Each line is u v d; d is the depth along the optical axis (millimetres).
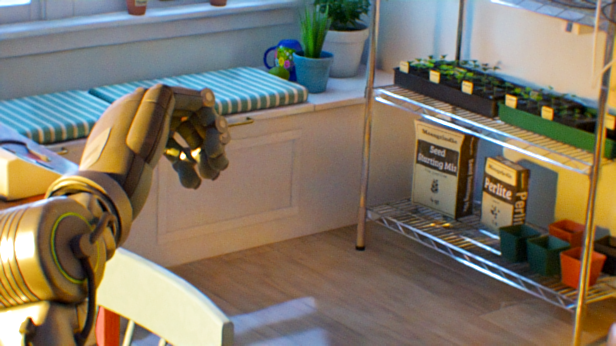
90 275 966
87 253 962
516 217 4222
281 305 4059
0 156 2518
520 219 4231
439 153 4376
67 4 4444
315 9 4576
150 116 1083
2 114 4019
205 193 4306
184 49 4693
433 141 4389
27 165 2526
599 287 4264
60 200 969
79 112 4071
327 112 4513
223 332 1733
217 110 4248
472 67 4328
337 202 4643
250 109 4325
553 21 4267
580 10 3829
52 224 956
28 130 3892
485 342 3879
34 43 4337
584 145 3805
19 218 963
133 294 1925
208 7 4682
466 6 4484
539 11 3757
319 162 4549
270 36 4893
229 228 4391
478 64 4546
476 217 4415
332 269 4333
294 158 4474
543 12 3747
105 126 1106
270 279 4237
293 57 4567
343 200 4657
